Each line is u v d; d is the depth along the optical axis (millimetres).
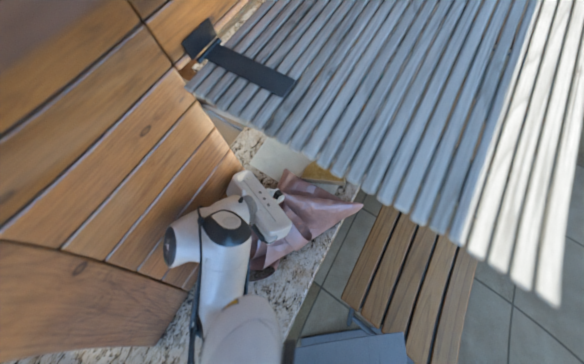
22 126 530
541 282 492
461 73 698
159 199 820
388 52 742
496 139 614
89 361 1030
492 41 742
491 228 532
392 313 1261
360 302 1282
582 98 649
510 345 1795
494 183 569
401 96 678
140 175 746
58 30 204
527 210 544
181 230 814
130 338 917
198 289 725
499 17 781
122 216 743
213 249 785
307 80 712
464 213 546
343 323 1846
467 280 1307
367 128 643
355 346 1088
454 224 538
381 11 815
